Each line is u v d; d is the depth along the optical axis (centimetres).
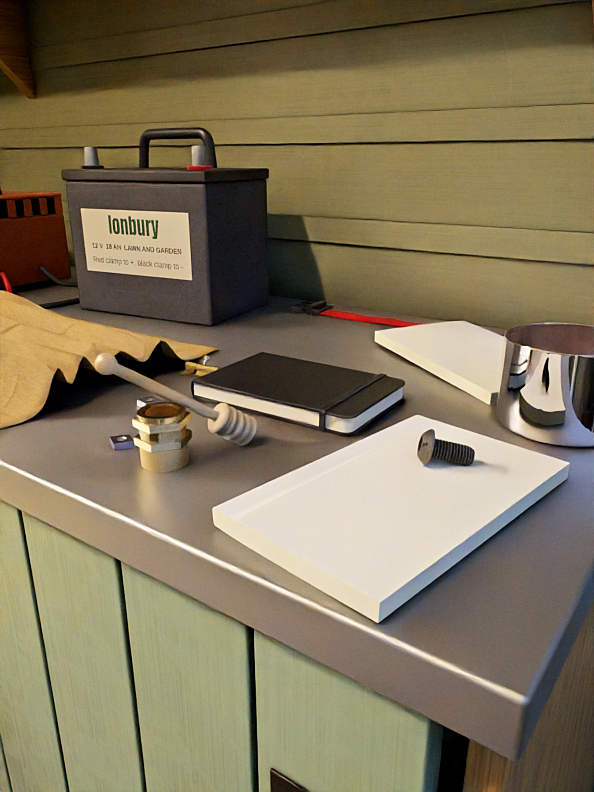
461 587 28.4
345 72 73.3
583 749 56.8
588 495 35.9
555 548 31.1
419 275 75.0
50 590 42.8
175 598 34.5
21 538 43.2
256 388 47.9
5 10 98.9
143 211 70.6
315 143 78.2
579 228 63.7
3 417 46.4
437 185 70.8
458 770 49.2
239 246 73.8
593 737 63.5
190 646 35.0
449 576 29.1
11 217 86.5
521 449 39.0
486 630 25.8
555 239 65.0
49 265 92.4
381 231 75.9
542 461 37.5
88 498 35.9
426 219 72.6
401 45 68.8
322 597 27.8
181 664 36.0
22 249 88.6
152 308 74.3
